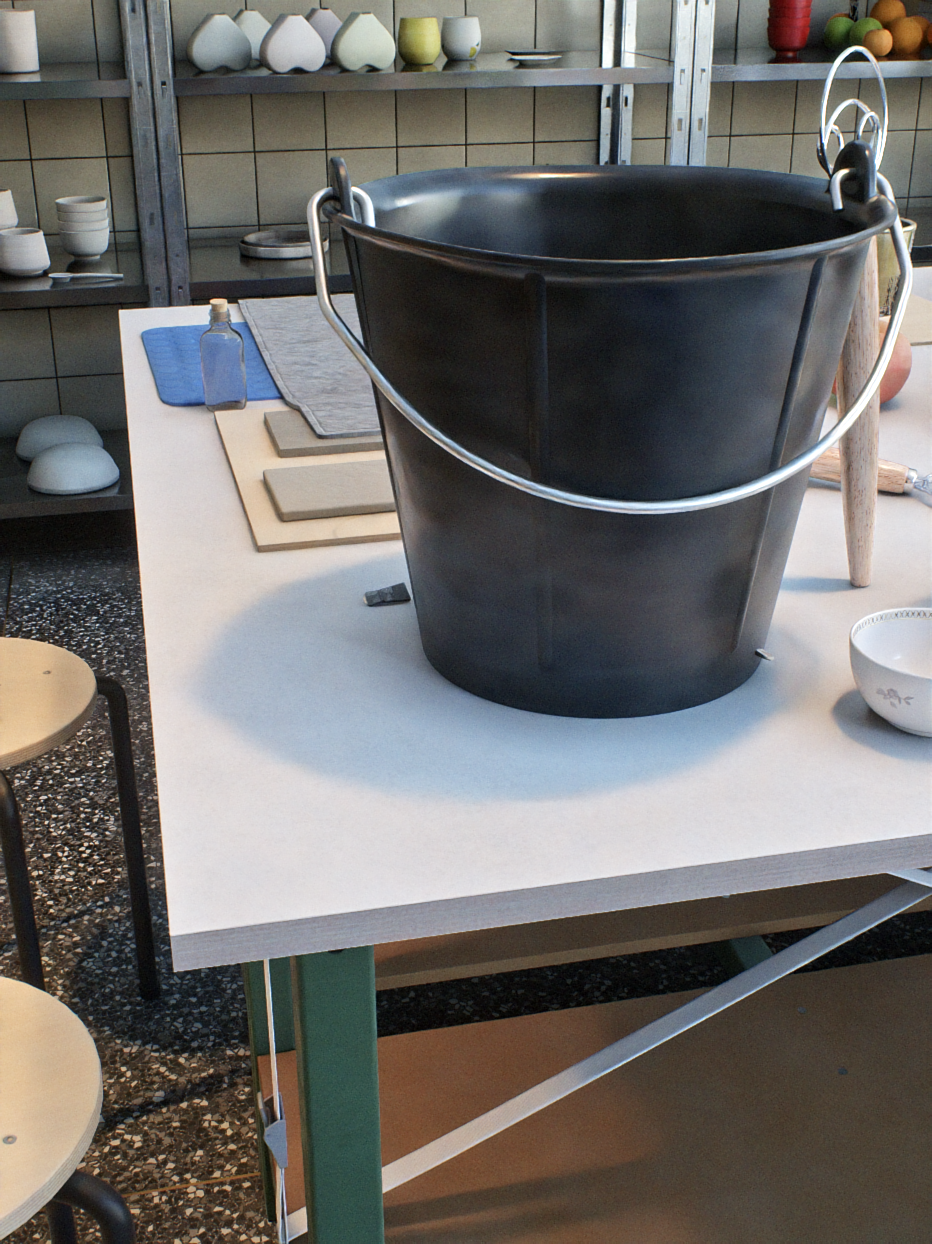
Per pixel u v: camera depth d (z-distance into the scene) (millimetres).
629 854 718
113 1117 1656
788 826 740
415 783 780
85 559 3143
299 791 773
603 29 3220
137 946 1809
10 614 2890
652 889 711
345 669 901
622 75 2828
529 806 759
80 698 1566
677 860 714
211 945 669
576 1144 1320
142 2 2595
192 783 781
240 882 699
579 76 2812
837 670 897
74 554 3169
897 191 3527
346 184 776
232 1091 1693
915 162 3508
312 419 1304
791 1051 1428
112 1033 1783
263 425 1331
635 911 1634
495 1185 1277
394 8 3122
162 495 1183
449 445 757
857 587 1010
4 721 1521
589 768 793
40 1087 1036
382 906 681
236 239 3201
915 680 788
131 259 3009
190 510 1152
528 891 696
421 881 699
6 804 1444
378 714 849
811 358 770
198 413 1386
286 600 995
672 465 759
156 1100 1680
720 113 3360
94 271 2903
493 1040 1445
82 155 3103
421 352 769
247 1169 1585
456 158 3273
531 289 710
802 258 720
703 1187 1273
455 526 812
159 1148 1613
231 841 731
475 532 804
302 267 2926
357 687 879
